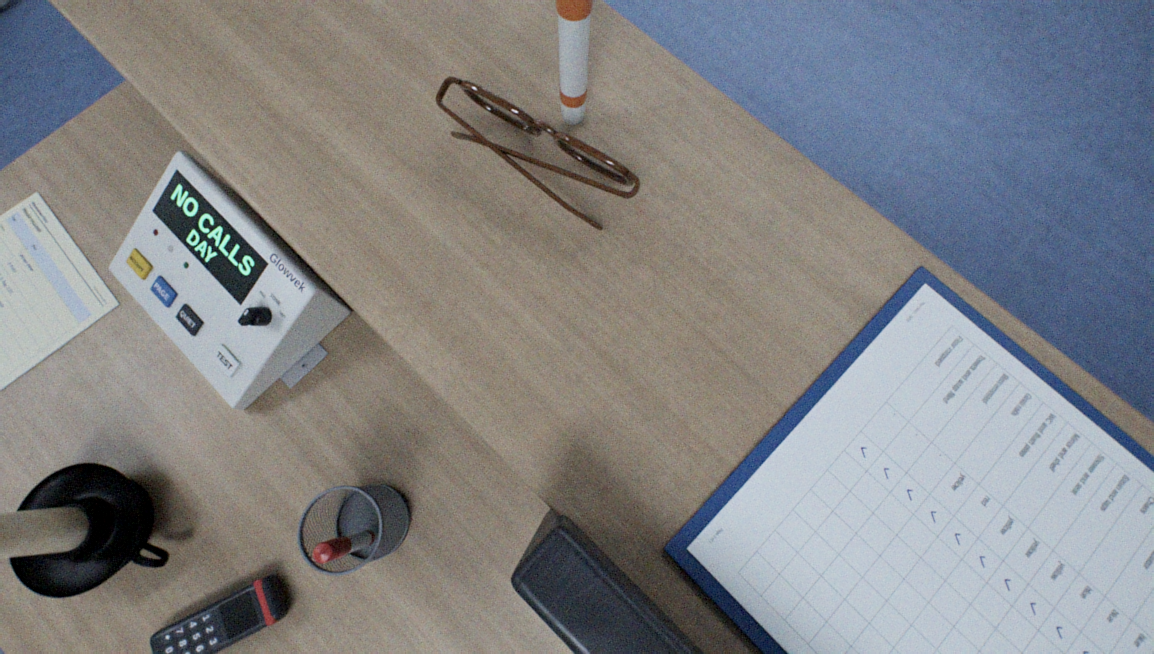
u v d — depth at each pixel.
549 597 0.226
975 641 0.276
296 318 0.601
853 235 0.339
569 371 0.316
